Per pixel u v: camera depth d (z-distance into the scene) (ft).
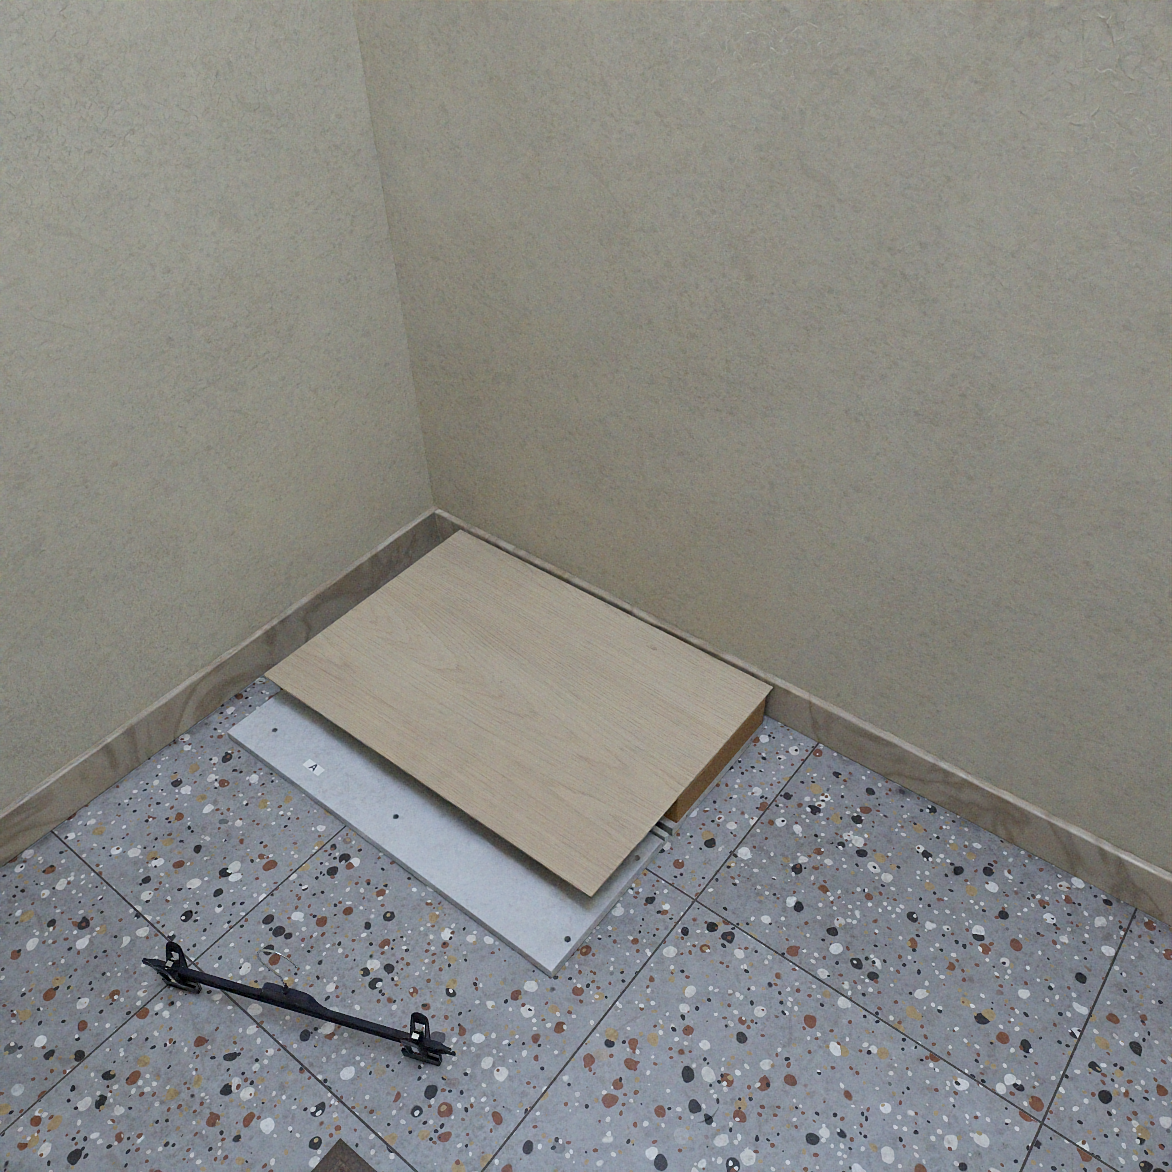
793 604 4.124
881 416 3.384
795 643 4.242
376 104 4.048
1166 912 3.735
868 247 3.088
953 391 3.173
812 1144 3.253
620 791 4.012
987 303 2.954
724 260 3.433
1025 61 2.558
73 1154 3.296
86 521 3.823
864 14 2.733
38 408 3.506
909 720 4.074
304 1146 3.293
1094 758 3.607
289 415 4.388
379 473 4.974
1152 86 2.421
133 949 3.819
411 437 5.052
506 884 3.915
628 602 4.802
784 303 3.379
